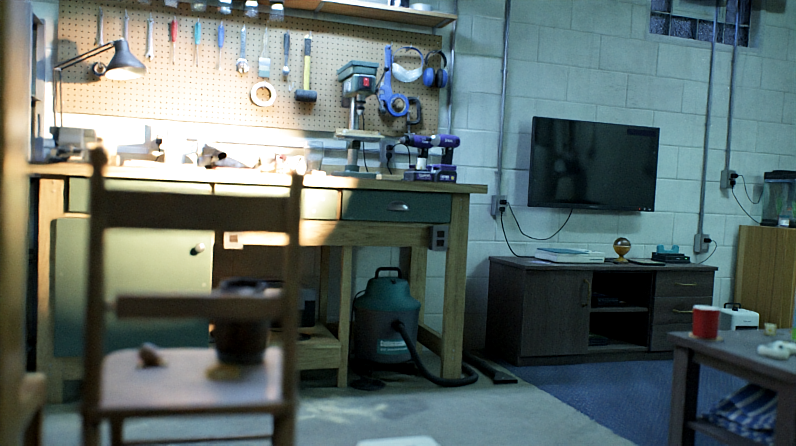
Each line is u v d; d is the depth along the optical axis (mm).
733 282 4101
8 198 917
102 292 1139
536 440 2271
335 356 2726
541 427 2401
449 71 3402
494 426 2388
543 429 2381
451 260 2865
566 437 2312
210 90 3007
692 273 3492
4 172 904
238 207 1190
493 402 2663
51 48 2815
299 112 3144
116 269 2416
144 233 2439
